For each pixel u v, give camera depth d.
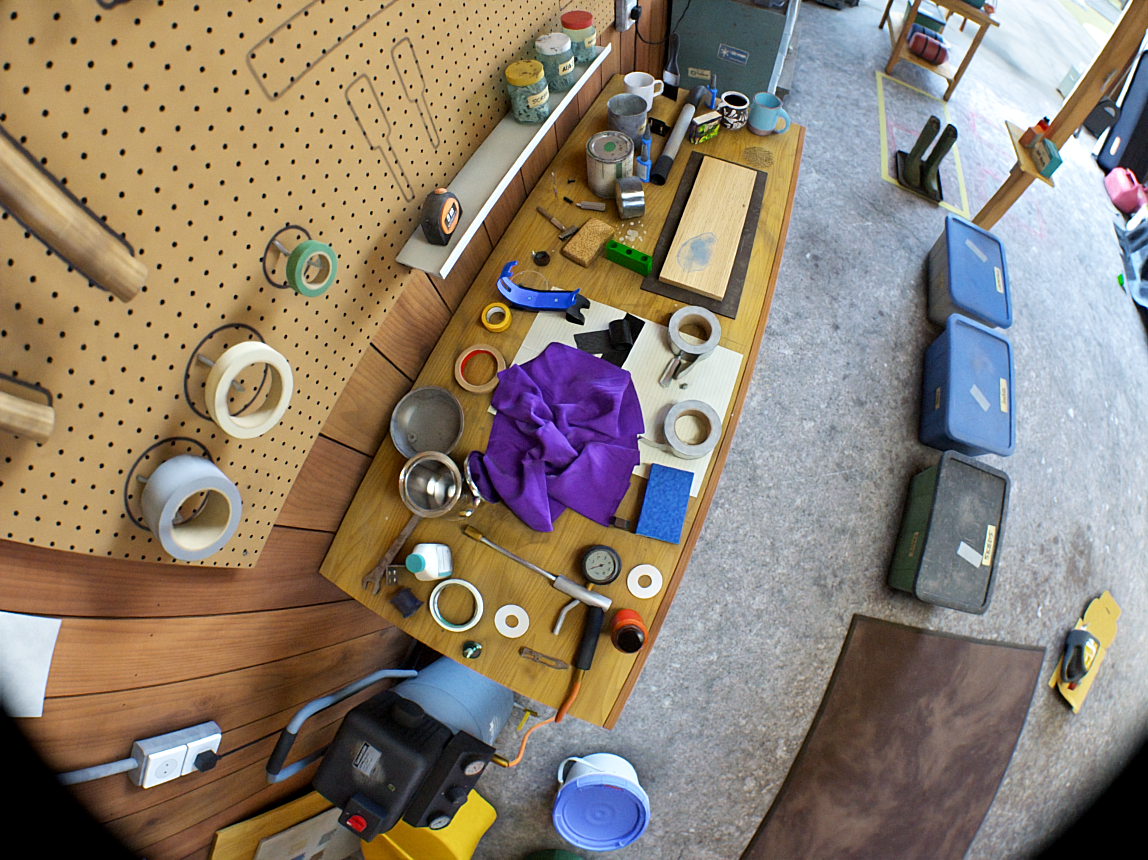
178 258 0.318
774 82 1.823
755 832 0.957
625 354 0.888
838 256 2.035
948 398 1.416
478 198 0.702
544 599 0.695
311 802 0.693
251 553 0.502
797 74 2.738
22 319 0.175
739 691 1.255
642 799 0.910
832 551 1.458
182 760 0.322
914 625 1.276
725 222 0.996
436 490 0.781
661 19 1.551
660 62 1.771
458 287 0.932
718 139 1.154
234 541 0.466
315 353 0.554
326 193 0.480
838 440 1.648
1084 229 2.109
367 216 0.566
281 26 0.321
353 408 0.714
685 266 0.947
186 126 0.278
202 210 0.328
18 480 0.175
